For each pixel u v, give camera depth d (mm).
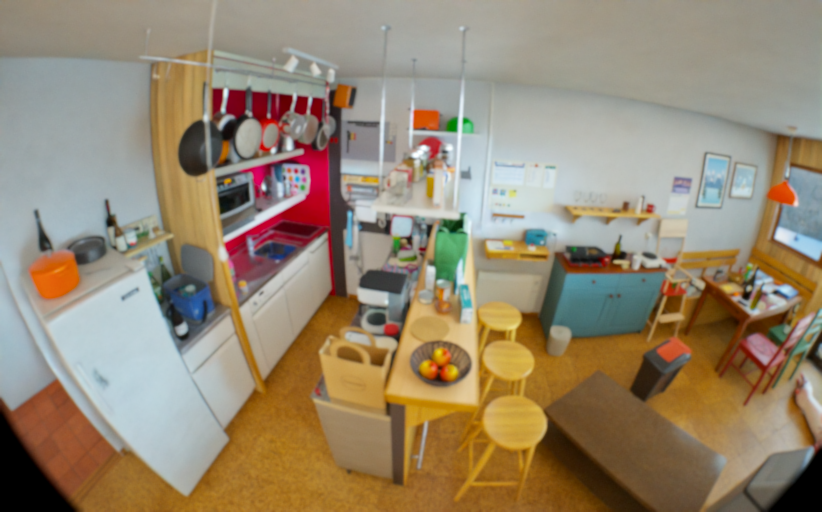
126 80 1098
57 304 445
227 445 1115
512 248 2541
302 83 2246
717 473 455
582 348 2284
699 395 1317
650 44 804
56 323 390
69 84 724
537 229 2606
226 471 925
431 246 2191
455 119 2369
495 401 1142
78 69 761
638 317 2278
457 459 1304
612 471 784
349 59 1735
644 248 2539
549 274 2742
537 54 1299
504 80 2327
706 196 2304
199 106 1241
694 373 1572
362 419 968
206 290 1326
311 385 1841
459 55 1517
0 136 357
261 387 1633
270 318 1898
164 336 911
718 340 1844
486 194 2680
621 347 2193
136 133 1231
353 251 2761
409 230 2756
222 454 1033
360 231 2929
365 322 1504
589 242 2620
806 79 439
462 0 750
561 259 2509
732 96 1128
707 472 500
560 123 2458
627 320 2301
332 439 1053
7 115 385
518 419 1022
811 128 998
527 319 2825
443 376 927
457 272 1528
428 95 2583
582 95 2377
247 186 1845
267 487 919
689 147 2267
